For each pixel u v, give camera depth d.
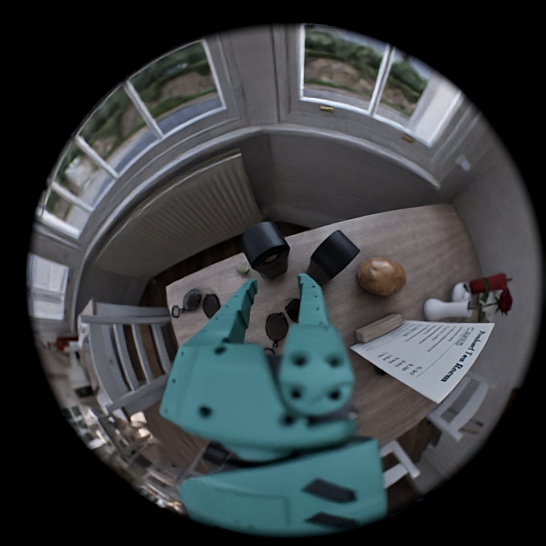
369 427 0.211
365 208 0.725
